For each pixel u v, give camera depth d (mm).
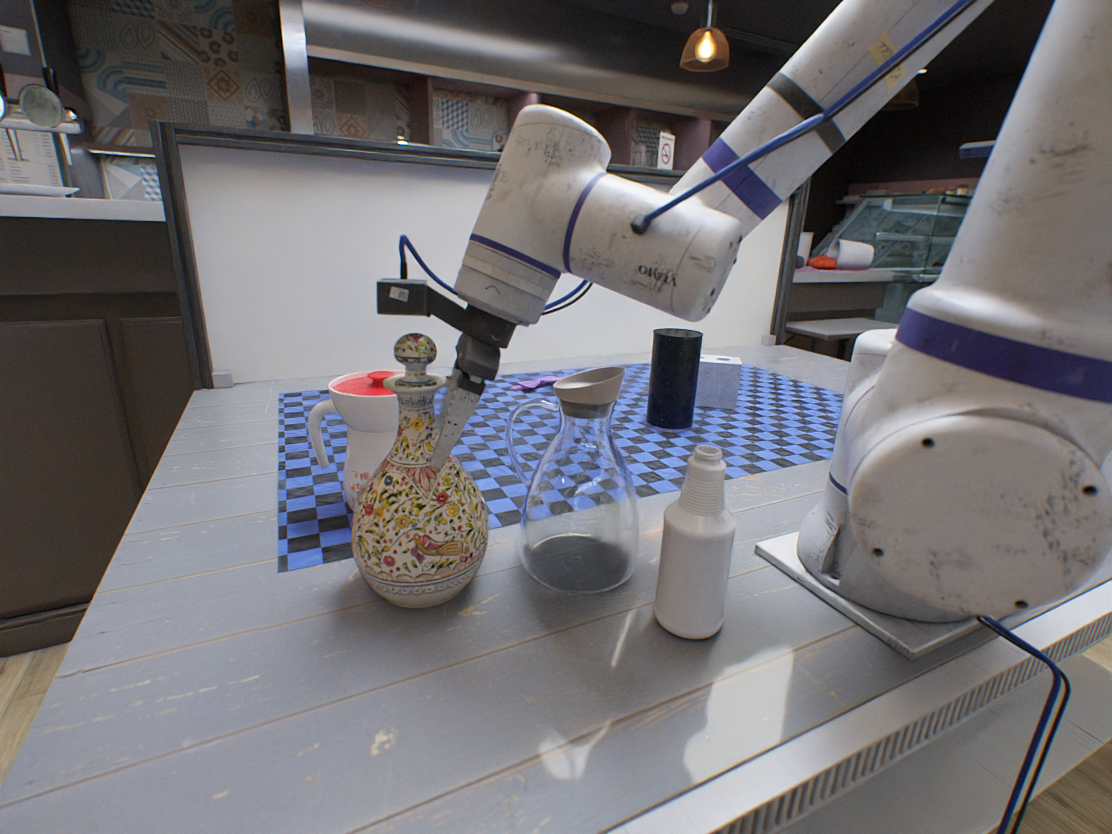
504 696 489
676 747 447
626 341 1838
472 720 464
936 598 414
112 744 431
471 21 3432
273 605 591
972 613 409
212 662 513
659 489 889
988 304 382
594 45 3824
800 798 441
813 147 541
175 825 376
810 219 6047
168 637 541
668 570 553
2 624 1504
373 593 617
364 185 1366
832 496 652
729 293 1972
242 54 3428
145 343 1481
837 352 2942
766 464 1002
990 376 378
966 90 5077
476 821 385
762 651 553
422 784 409
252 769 416
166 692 479
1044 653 585
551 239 515
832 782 458
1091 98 337
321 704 473
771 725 470
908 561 416
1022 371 366
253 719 457
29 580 1511
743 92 4489
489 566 673
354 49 3202
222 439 1022
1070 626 612
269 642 540
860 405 541
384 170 1376
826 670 532
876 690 511
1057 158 352
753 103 560
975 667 547
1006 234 377
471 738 447
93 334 1425
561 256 525
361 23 3177
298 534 723
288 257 1339
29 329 1365
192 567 650
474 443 1046
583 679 510
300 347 1407
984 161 5010
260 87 3515
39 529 1489
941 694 513
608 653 543
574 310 1720
